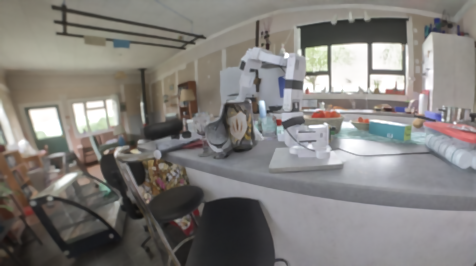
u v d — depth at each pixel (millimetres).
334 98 2748
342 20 2306
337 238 728
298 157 430
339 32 2419
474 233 528
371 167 395
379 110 2102
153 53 3012
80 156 2104
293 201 739
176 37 2654
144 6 1304
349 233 701
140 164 749
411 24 2068
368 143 619
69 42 1050
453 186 283
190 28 2483
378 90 2521
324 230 736
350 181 327
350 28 2354
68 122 1985
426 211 572
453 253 579
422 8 1858
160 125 2428
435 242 593
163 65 4015
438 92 1807
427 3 1691
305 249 814
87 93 2390
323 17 2432
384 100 2549
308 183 337
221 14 2311
